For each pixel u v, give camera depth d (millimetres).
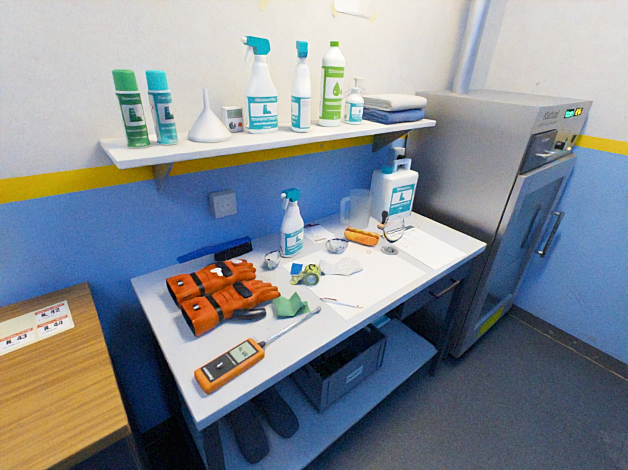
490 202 1421
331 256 1240
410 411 1617
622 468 1430
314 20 1114
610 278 1776
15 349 749
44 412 626
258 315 914
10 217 808
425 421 1576
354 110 1200
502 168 1345
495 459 1438
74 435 591
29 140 773
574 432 1563
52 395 657
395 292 1066
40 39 718
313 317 945
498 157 1346
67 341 778
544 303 2081
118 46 808
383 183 1451
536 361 1933
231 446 1242
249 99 948
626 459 1465
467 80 1533
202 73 956
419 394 1703
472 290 1607
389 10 1303
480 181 1431
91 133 844
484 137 1368
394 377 1549
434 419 1587
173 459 1377
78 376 697
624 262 1711
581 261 1861
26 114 752
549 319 2083
